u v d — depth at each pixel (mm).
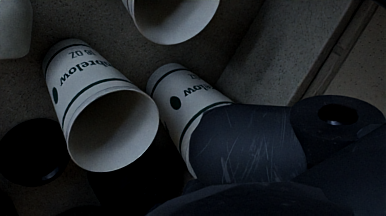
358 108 99
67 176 672
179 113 583
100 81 479
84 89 475
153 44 627
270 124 96
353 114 95
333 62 604
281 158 94
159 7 538
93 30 576
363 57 575
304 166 94
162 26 516
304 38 616
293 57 623
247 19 679
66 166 636
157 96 627
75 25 561
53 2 533
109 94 570
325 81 607
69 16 552
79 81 487
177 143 583
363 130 90
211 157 97
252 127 96
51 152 619
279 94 628
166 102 608
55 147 618
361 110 98
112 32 590
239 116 98
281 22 647
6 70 548
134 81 643
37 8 528
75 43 555
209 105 568
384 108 544
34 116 598
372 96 558
